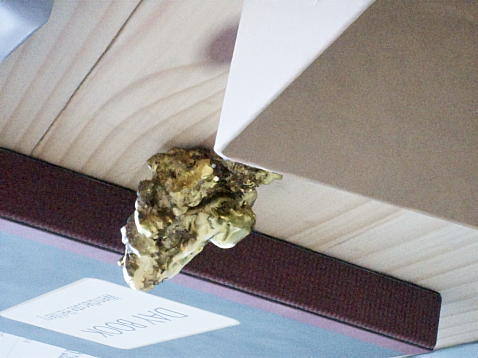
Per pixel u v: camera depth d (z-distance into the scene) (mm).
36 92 335
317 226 404
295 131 227
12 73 325
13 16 242
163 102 324
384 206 372
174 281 417
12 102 346
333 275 430
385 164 230
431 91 238
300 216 397
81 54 304
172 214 349
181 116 332
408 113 235
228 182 345
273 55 195
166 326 494
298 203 385
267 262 419
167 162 347
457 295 453
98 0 273
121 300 463
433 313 447
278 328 458
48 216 386
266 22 206
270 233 422
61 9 281
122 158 375
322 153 227
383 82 235
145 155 368
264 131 225
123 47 295
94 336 547
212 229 349
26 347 723
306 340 469
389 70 236
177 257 356
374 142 231
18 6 237
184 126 338
